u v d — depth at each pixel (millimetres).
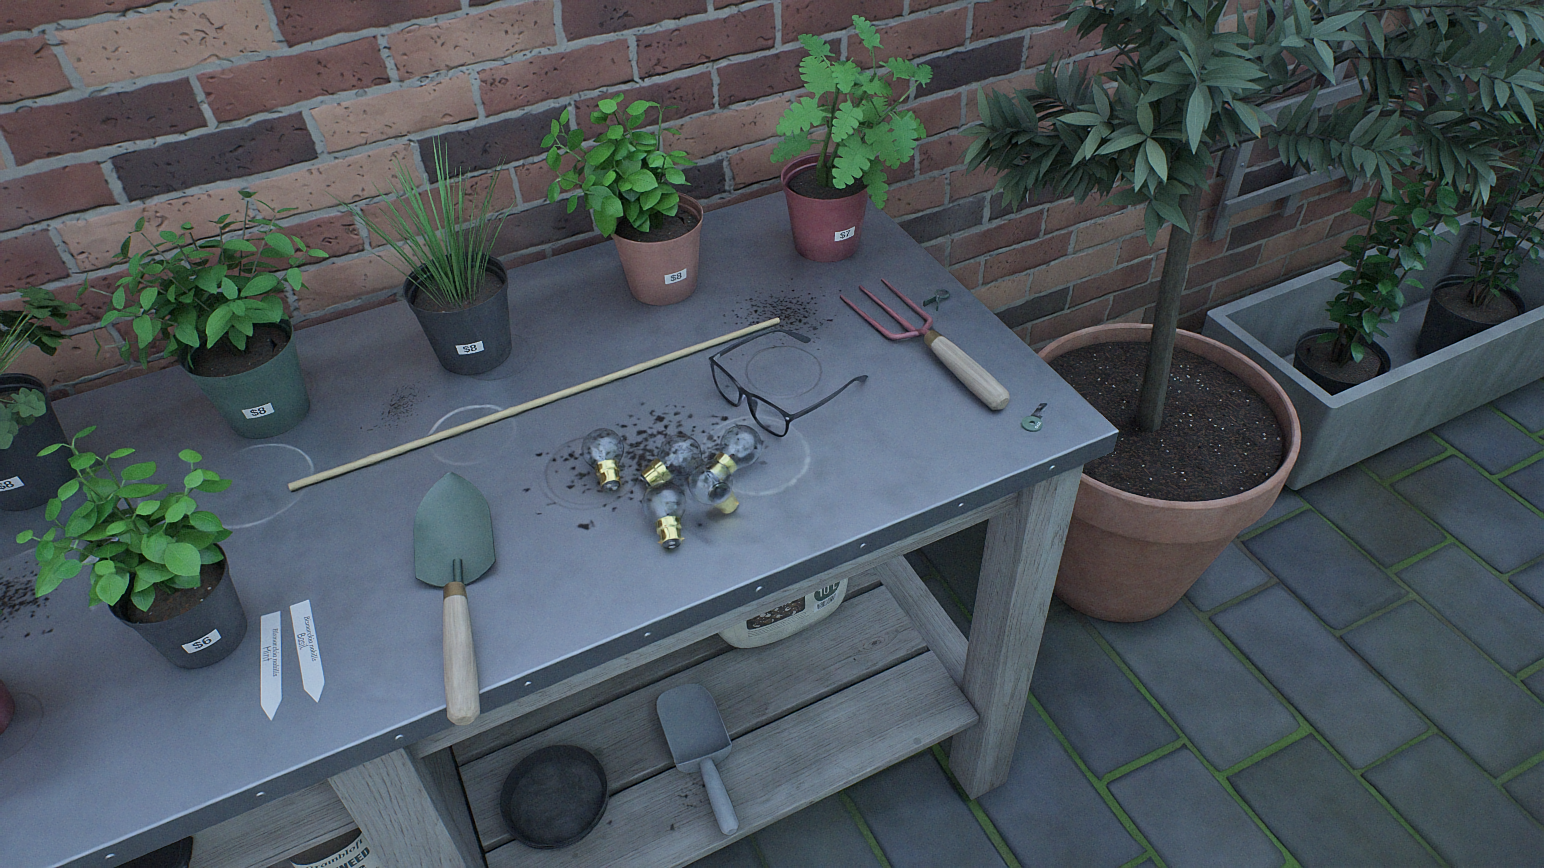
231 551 1099
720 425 1214
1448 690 1867
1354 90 2022
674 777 1530
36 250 1196
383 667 991
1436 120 1290
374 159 1305
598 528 1107
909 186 1727
